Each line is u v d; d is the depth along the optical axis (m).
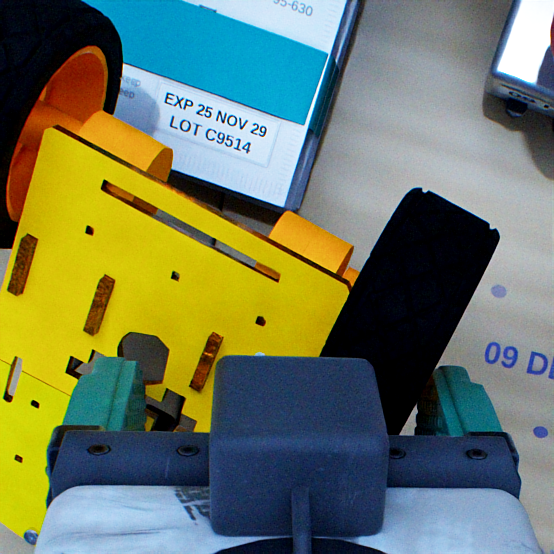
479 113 0.361
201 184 0.353
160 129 0.334
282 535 0.202
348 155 0.363
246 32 0.328
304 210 0.366
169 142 0.335
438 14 0.355
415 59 0.358
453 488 0.224
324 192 0.365
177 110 0.332
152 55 0.329
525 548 0.207
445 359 0.375
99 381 0.265
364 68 0.358
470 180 0.365
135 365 0.277
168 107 0.332
